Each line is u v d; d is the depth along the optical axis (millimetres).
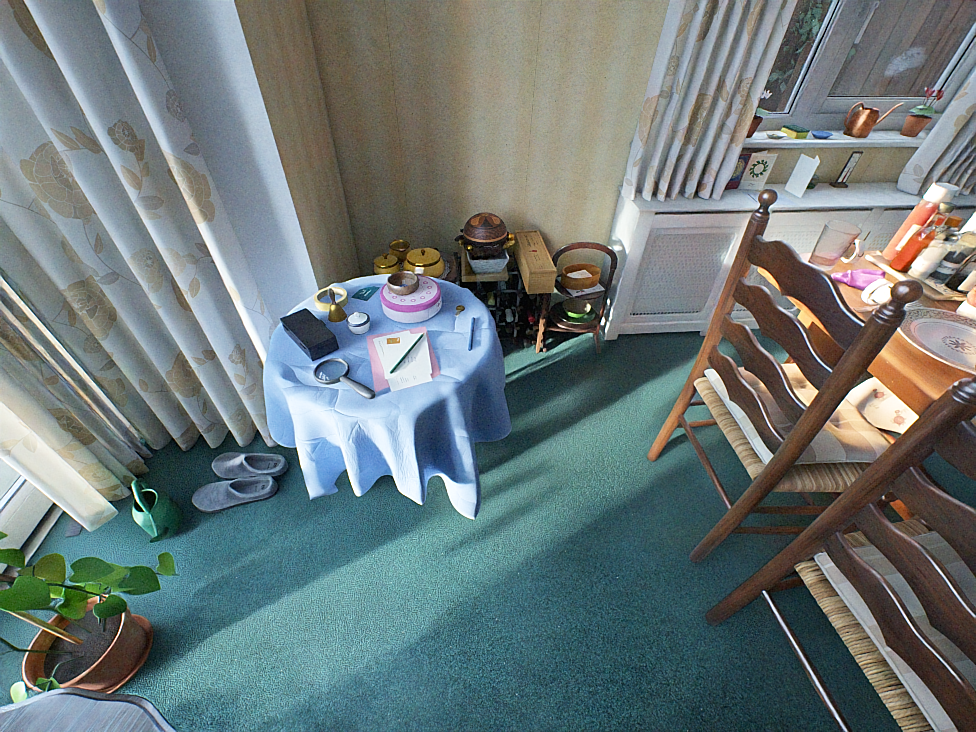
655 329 2151
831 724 1054
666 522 1441
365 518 1430
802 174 1786
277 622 1196
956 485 1571
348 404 947
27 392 1120
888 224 1856
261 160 1100
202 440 1656
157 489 1378
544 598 1256
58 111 876
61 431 1217
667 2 1457
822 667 1142
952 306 1109
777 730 1043
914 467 648
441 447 1125
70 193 1015
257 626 1188
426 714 1053
